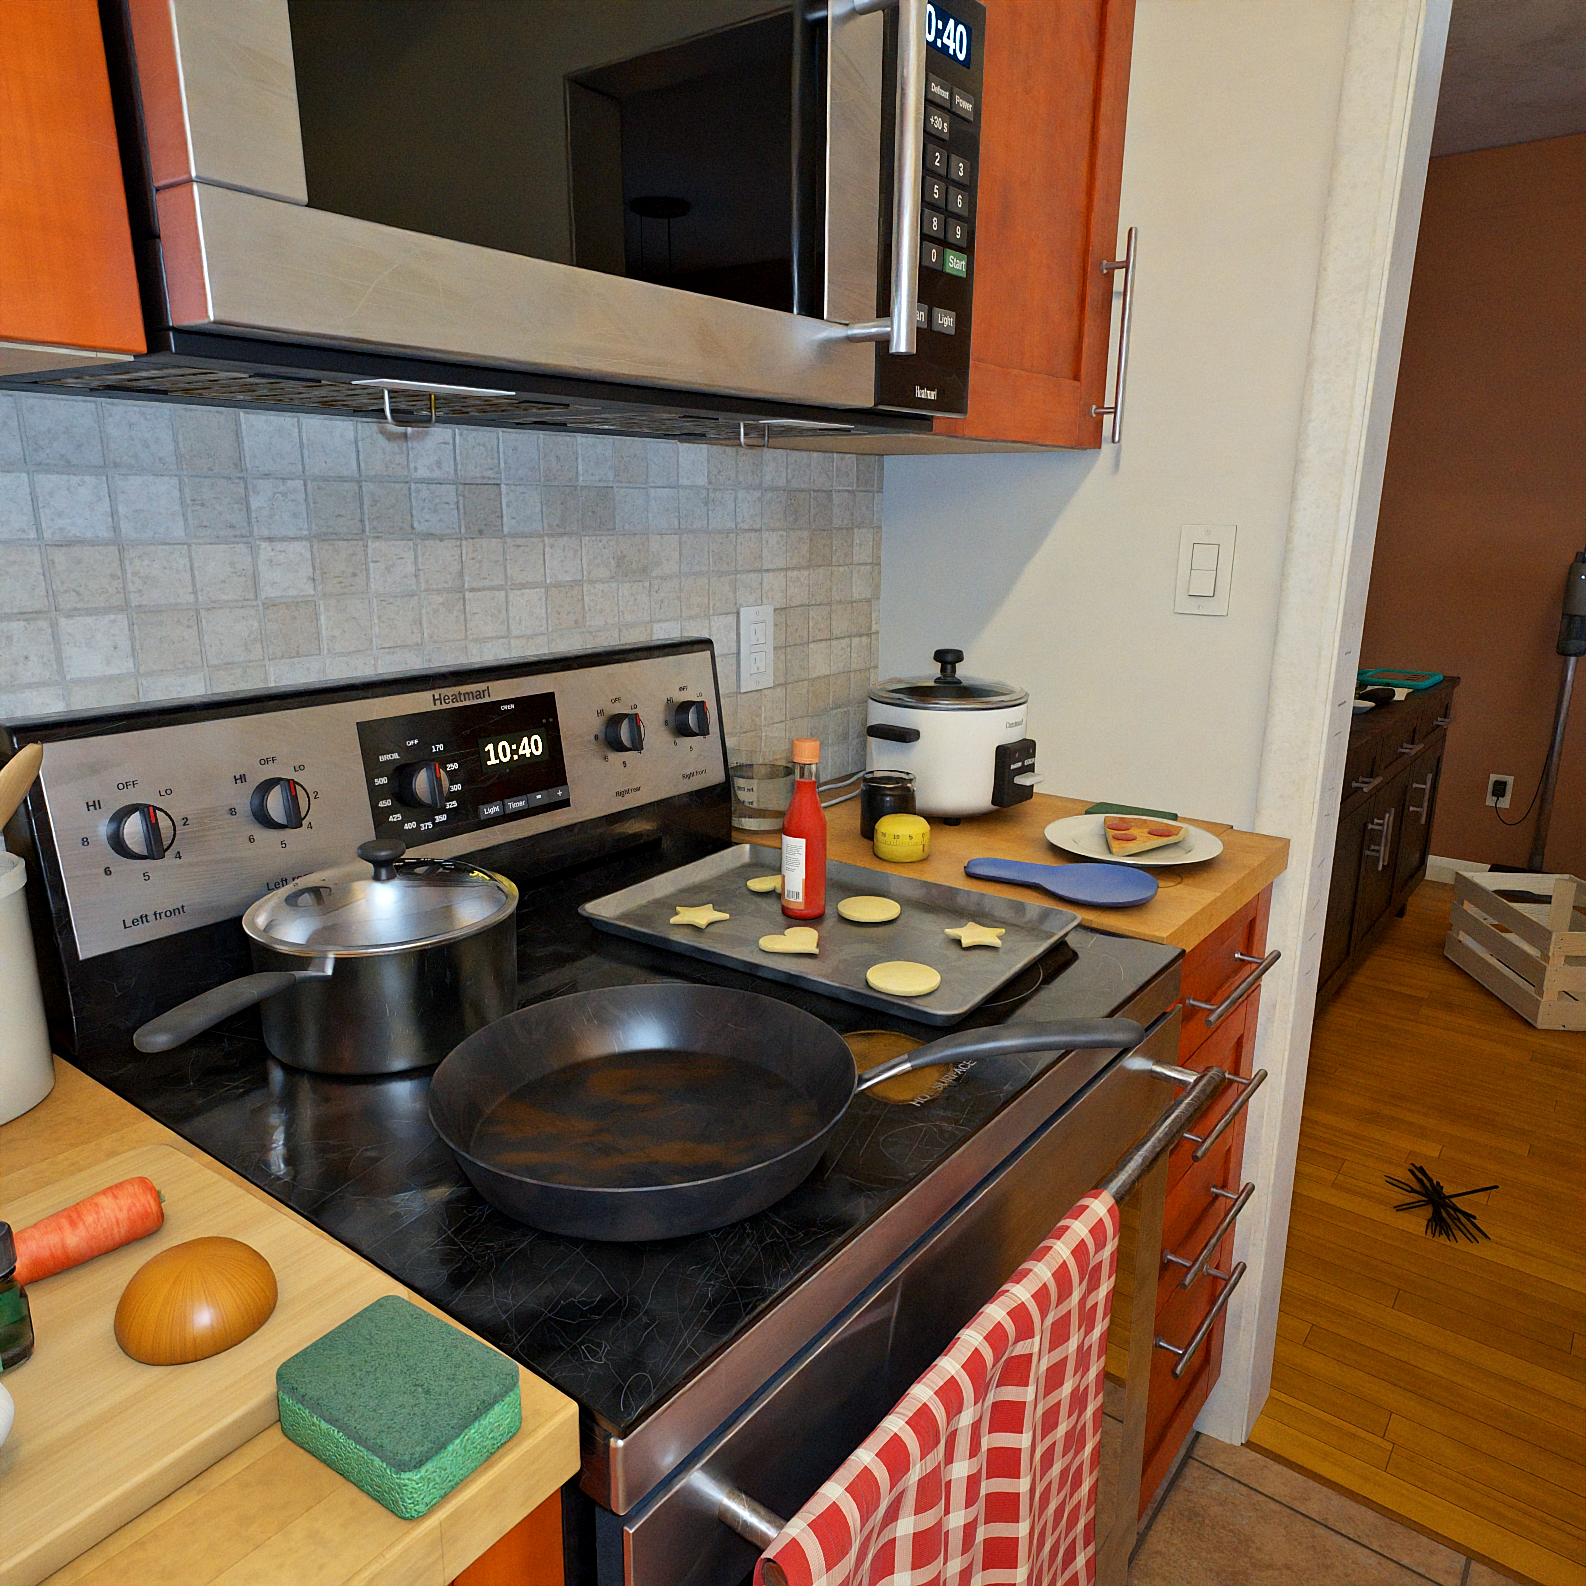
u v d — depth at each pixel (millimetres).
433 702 1104
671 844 1372
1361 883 3002
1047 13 1266
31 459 869
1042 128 1296
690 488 1423
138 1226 628
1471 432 3929
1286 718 1458
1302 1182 2357
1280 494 1427
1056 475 1595
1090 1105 971
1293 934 1510
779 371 915
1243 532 1462
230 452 979
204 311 573
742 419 1015
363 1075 865
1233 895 1309
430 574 1148
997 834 1484
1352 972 3409
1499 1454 1702
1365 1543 1555
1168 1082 1079
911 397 1069
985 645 1711
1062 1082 923
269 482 1008
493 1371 524
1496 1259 2132
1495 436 3892
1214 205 1412
